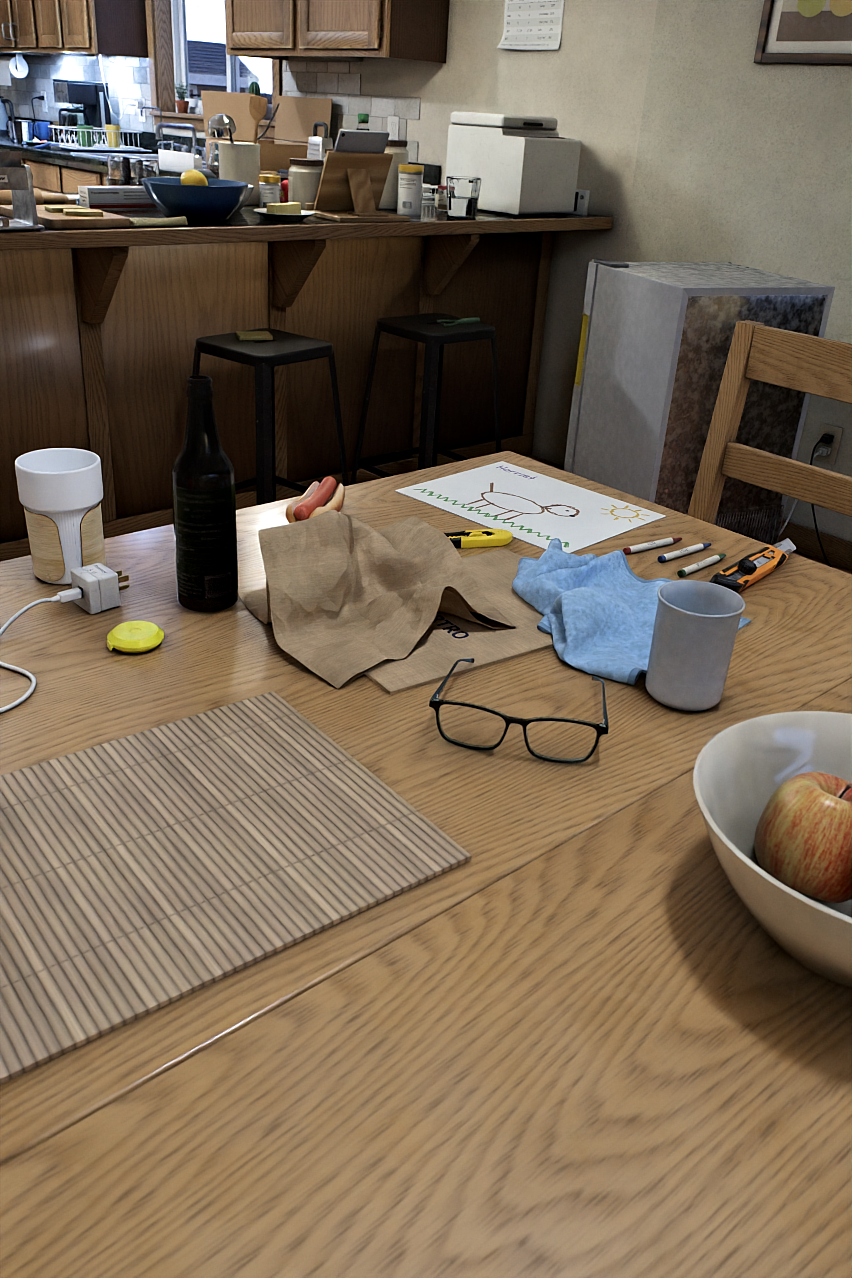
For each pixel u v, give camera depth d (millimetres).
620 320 2786
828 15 2851
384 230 2943
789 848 636
